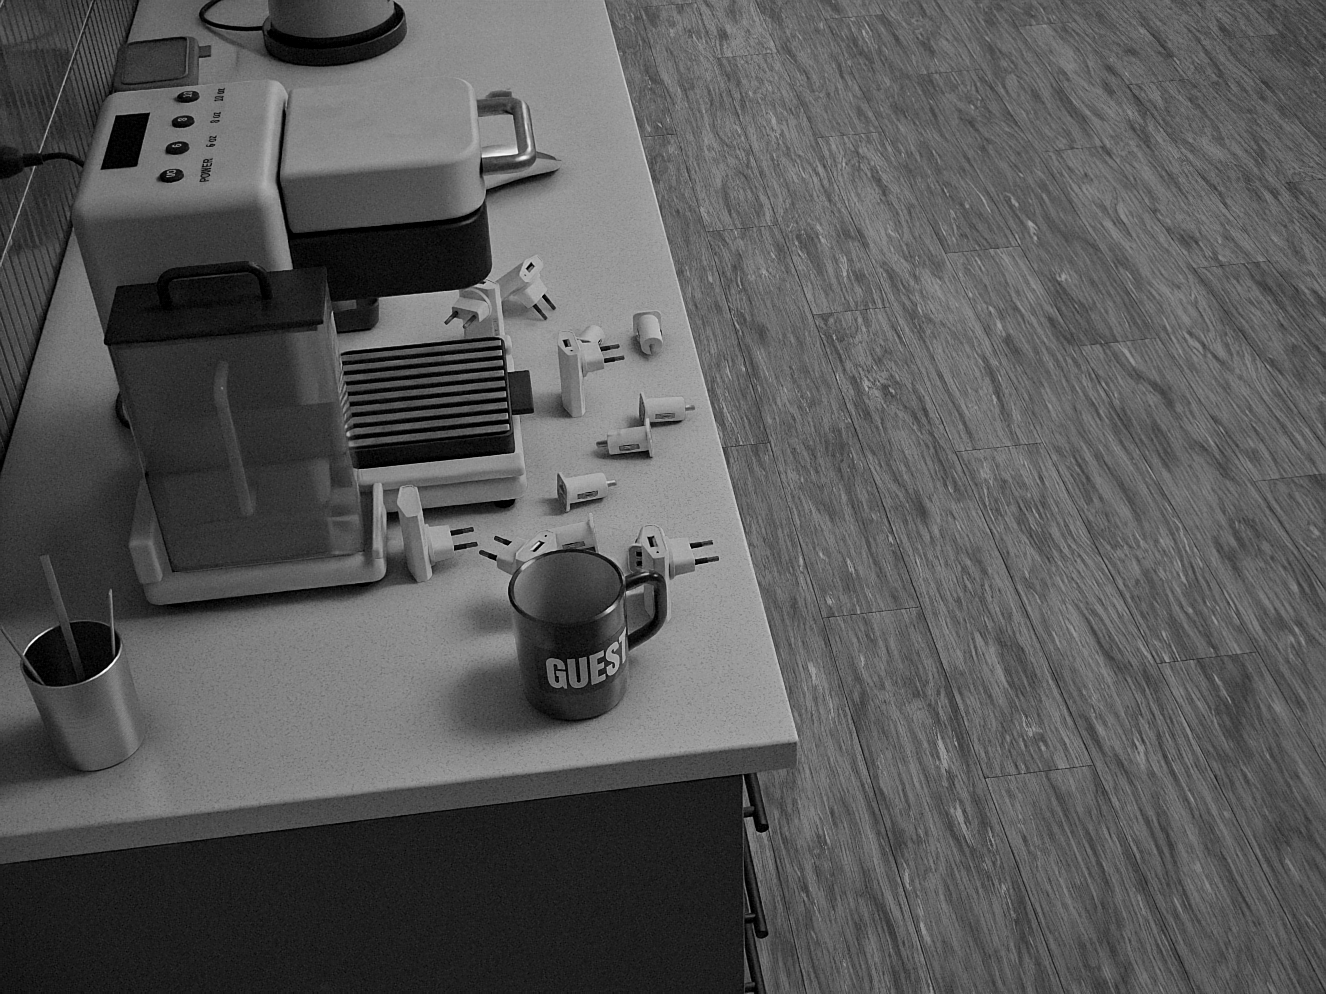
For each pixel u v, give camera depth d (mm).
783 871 2246
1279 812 2296
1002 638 2580
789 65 4213
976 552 2739
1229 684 2488
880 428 3012
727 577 1328
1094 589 2660
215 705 1237
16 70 1670
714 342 3247
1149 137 3846
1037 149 3819
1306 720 2426
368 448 1382
